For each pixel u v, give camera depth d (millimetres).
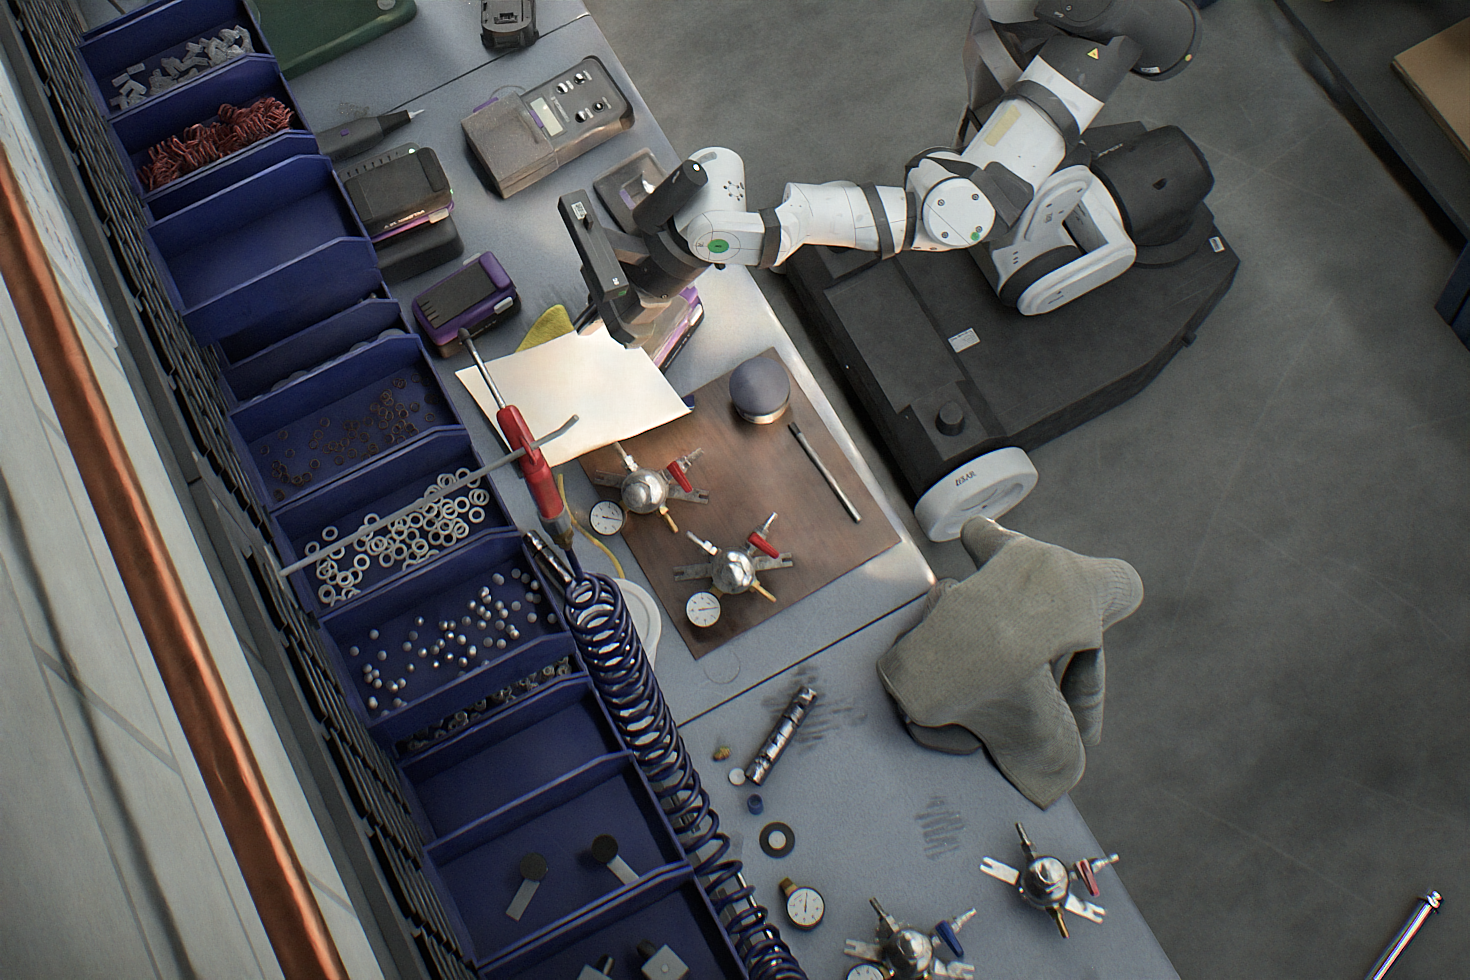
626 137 2965
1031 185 2354
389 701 1845
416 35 3096
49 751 751
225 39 2369
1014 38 2702
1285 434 3453
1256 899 3094
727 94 3919
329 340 2136
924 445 3321
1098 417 3513
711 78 3941
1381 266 3579
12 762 693
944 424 3292
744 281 2831
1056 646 2357
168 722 1015
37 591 868
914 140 3821
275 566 1676
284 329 2305
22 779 695
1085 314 3429
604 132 2944
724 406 2740
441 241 2856
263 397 1931
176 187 2203
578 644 1970
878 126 3845
